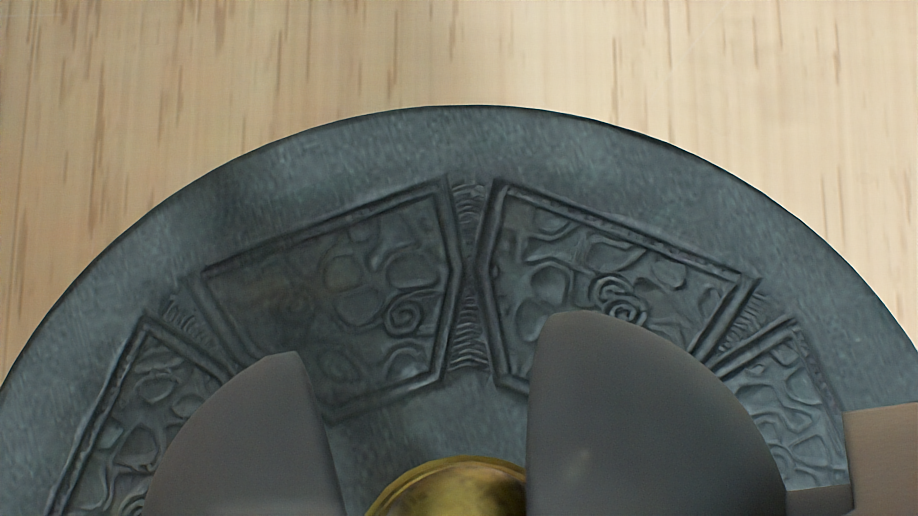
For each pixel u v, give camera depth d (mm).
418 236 150
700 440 85
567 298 147
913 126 209
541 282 147
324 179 154
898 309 202
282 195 154
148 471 143
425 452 138
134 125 210
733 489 85
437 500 85
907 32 213
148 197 207
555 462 81
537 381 86
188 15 215
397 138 155
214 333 148
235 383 93
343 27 214
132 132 210
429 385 142
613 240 151
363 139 155
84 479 144
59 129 210
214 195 154
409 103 211
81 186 208
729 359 146
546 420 83
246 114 211
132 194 208
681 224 152
